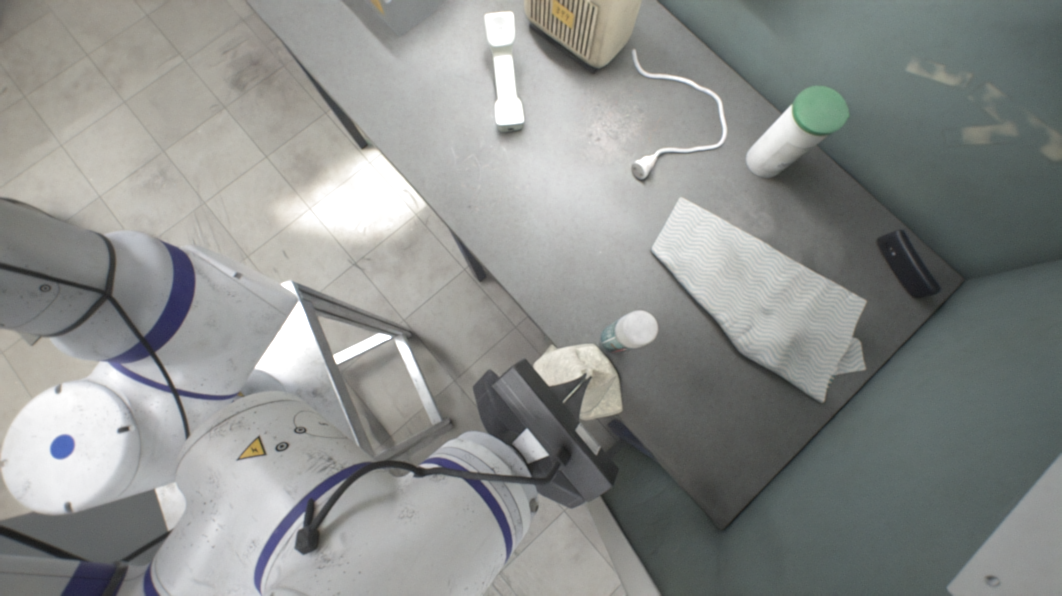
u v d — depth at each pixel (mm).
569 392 445
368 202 1659
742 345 685
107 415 460
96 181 1677
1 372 1541
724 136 769
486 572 252
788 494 618
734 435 680
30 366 1544
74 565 247
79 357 416
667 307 719
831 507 539
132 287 411
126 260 415
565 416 314
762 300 716
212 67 1770
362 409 1516
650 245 739
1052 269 598
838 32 625
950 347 621
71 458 452
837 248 737
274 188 1671
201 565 242
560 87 795
